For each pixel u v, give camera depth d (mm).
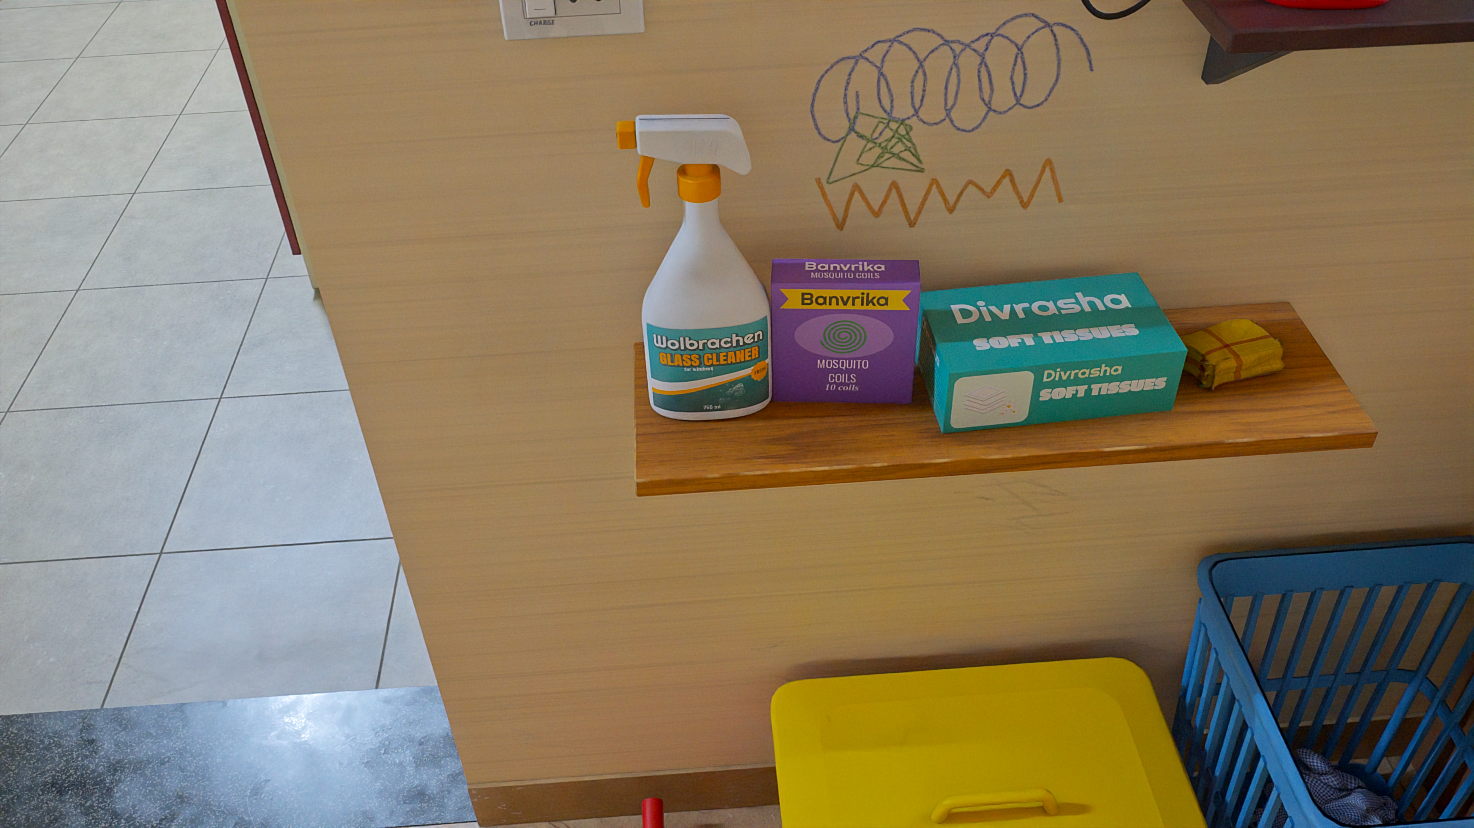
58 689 1842
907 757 1348
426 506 1278
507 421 1212
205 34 3633
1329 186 1100
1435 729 1622
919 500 1321
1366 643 1537
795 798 1321
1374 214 1123
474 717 1511
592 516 1304
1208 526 1378
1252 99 1040
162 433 2278
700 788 1628
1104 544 1385
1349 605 1486
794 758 1357
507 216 1065
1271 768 1219
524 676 1467
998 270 1135
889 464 1023
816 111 1020
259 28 944
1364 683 1502
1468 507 1387
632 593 1385
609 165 1040
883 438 1046
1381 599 1482
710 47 979
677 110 1012
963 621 1455
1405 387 1263
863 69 999
